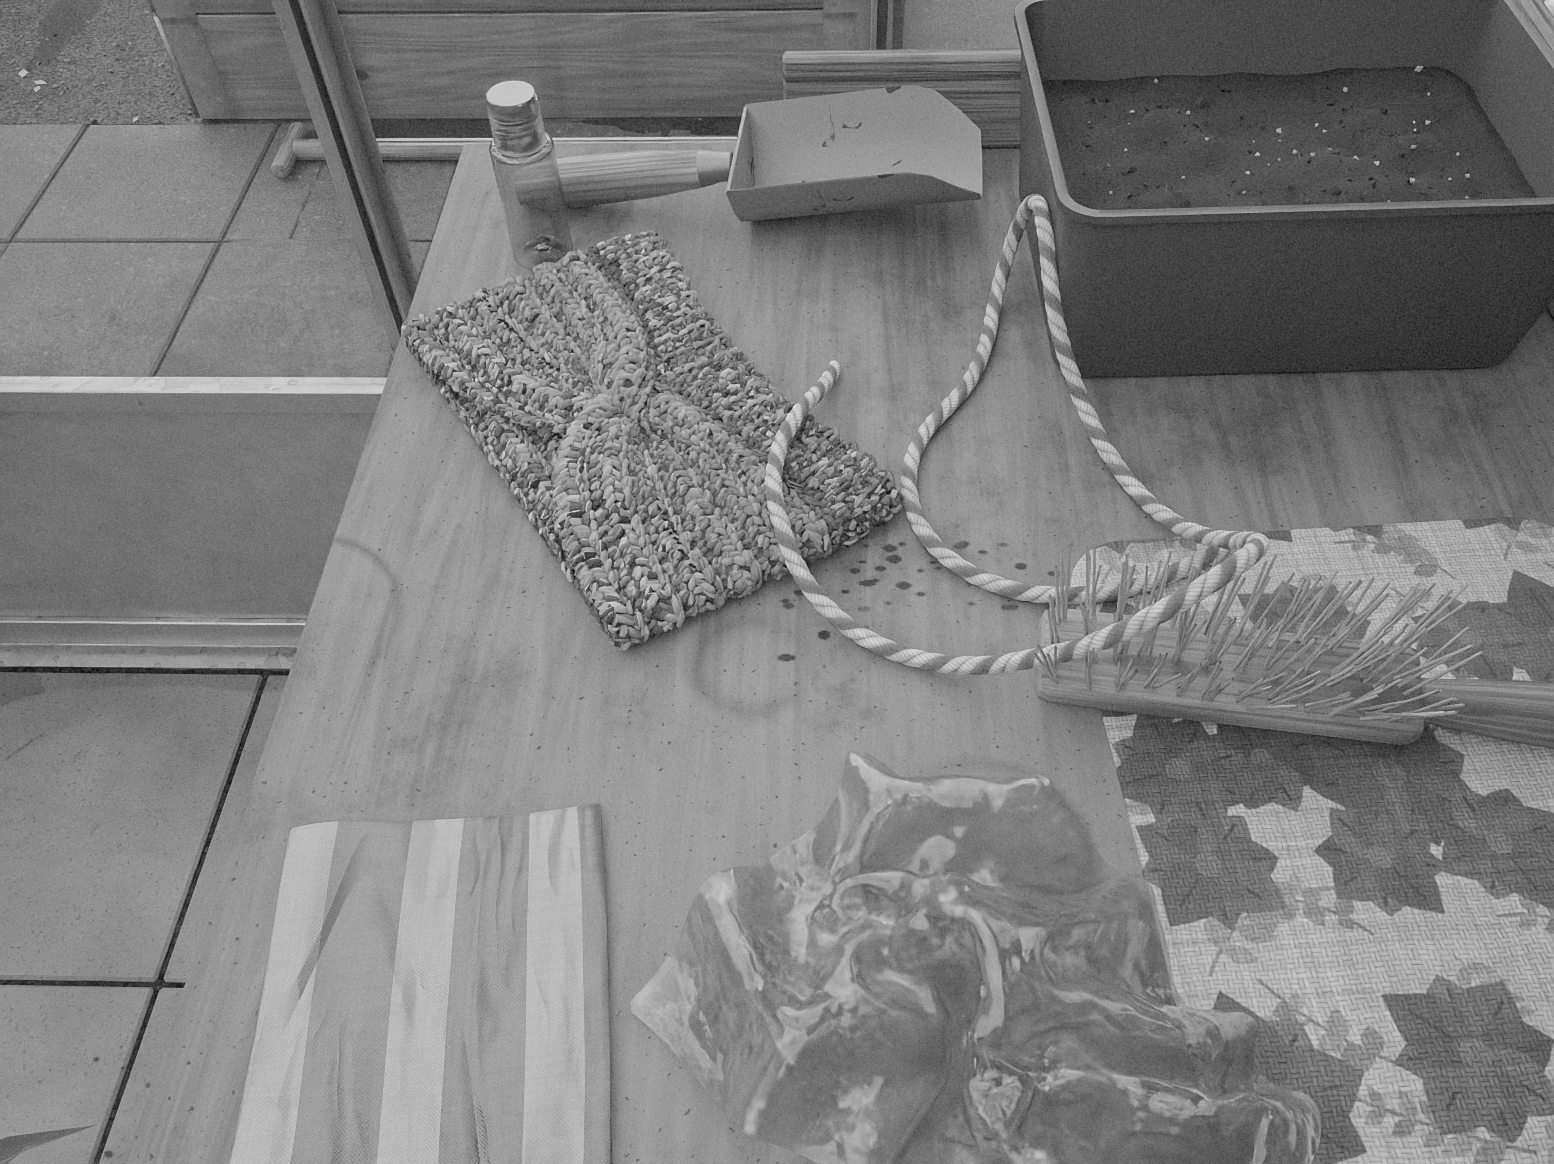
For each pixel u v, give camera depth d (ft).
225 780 4.762
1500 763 1.677
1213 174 2.172
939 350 2.224
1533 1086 1.422
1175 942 1.535
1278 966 1.514
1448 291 1.996
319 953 1.546
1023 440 2.080
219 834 4.617
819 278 2.358
